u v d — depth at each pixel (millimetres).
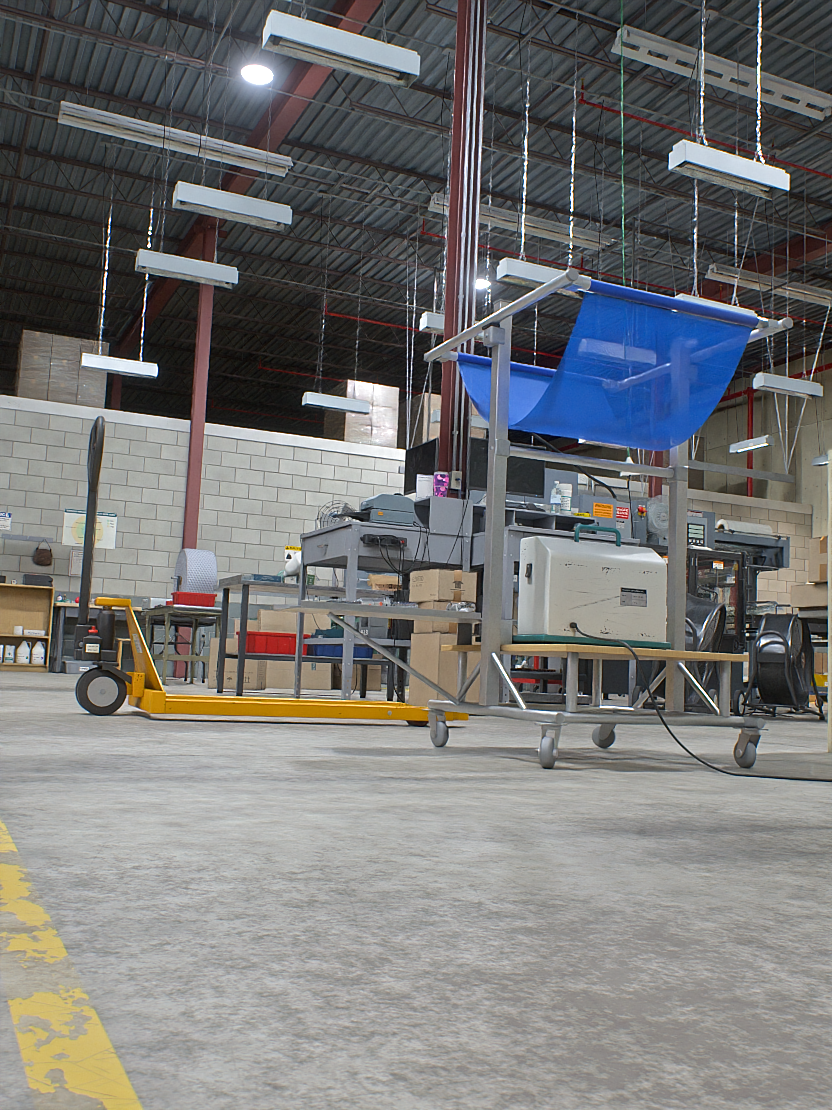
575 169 13088
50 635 13185
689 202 12733
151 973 754
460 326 6978
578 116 11875
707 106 11552
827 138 11234
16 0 10222
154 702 3868
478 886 1114
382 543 6085
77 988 711
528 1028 672
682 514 3215
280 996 714
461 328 7014
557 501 6686
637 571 3027
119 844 1270
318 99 11692
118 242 15985
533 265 8430
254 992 721
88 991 707
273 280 17257
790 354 18370
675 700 3149
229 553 14515
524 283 8521
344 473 15304
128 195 14353
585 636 2937
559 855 1330
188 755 2511
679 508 3212
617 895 1099
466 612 2962
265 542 14737
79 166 13438
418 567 6782
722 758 3213
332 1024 663
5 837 1281
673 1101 565
